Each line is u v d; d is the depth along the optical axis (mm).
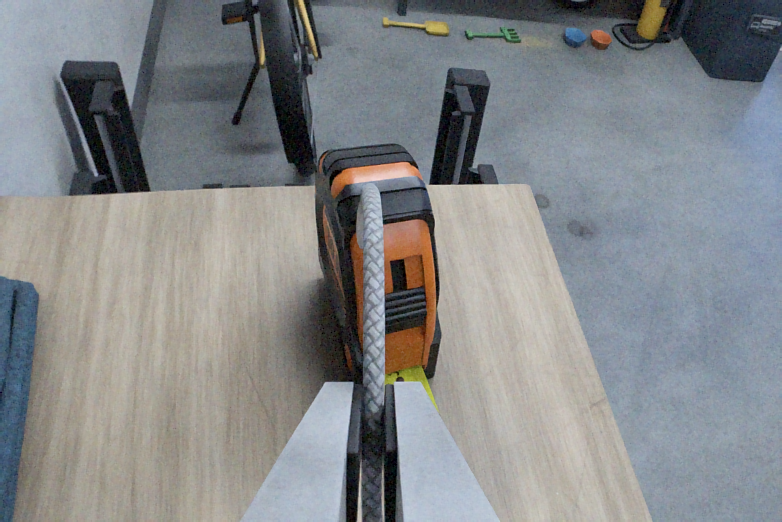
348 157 283
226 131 1691
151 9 1736
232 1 2066
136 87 1543
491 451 320
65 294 306
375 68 2030
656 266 1813
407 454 107
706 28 2552
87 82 990
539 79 2240
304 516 85
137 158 1094
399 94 1981
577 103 2211
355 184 273
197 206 363
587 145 2078
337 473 98
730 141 2322
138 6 1578
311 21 1433
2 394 260
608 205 1922
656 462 1422
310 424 116
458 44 2240
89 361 289
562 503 313
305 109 1716
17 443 255
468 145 1347
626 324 1649
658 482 1393
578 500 316
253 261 351
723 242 1958
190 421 288
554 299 392
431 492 95
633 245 1842
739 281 1867
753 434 1541
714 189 2114
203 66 1829
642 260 1813
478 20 2375
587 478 325
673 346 1645
